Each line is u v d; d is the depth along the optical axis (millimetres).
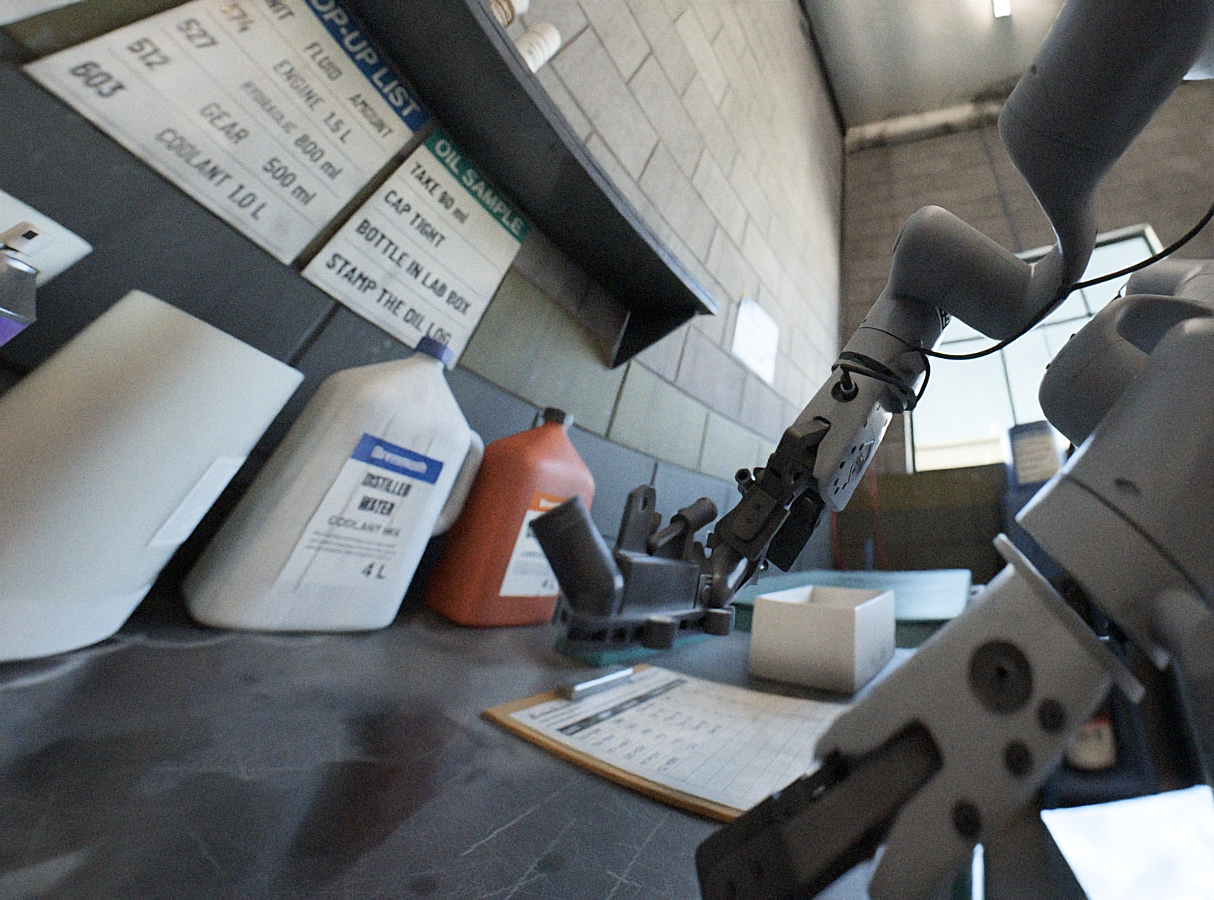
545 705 178
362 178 414
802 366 1920
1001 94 3956
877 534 1645
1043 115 228
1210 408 115
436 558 332
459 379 485
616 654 286
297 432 225
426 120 526
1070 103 214
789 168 2399
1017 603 93
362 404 260
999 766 59
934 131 4101
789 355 1810
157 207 203
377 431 262
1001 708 74
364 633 184
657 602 130
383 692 136
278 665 117
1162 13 168
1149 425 126
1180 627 70
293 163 330
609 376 798
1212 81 3459
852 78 3933
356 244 390
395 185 460
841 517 1890
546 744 141
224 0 267
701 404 1096
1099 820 207
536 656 251
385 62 465
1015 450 1703
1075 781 691
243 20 285
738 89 1888
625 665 282
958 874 233
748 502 219
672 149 1280
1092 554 99
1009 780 56
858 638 326
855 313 2939
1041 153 232
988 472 1882
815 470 238
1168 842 167
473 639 243
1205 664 64
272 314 281
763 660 319
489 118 547
